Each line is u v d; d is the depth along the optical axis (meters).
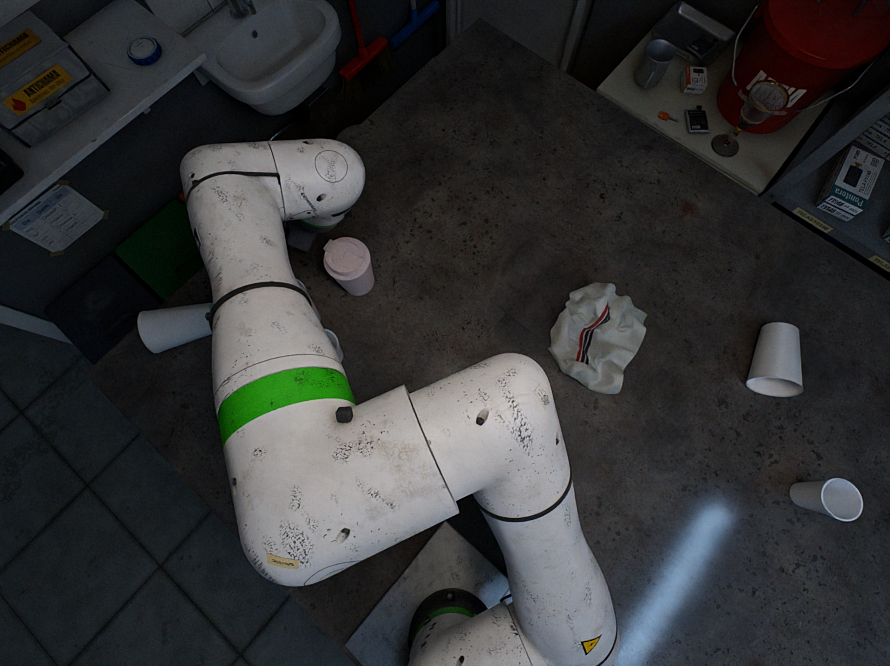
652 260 0.957
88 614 1.571
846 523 0.808
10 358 1.835
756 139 1.163
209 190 0.490
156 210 1.503
